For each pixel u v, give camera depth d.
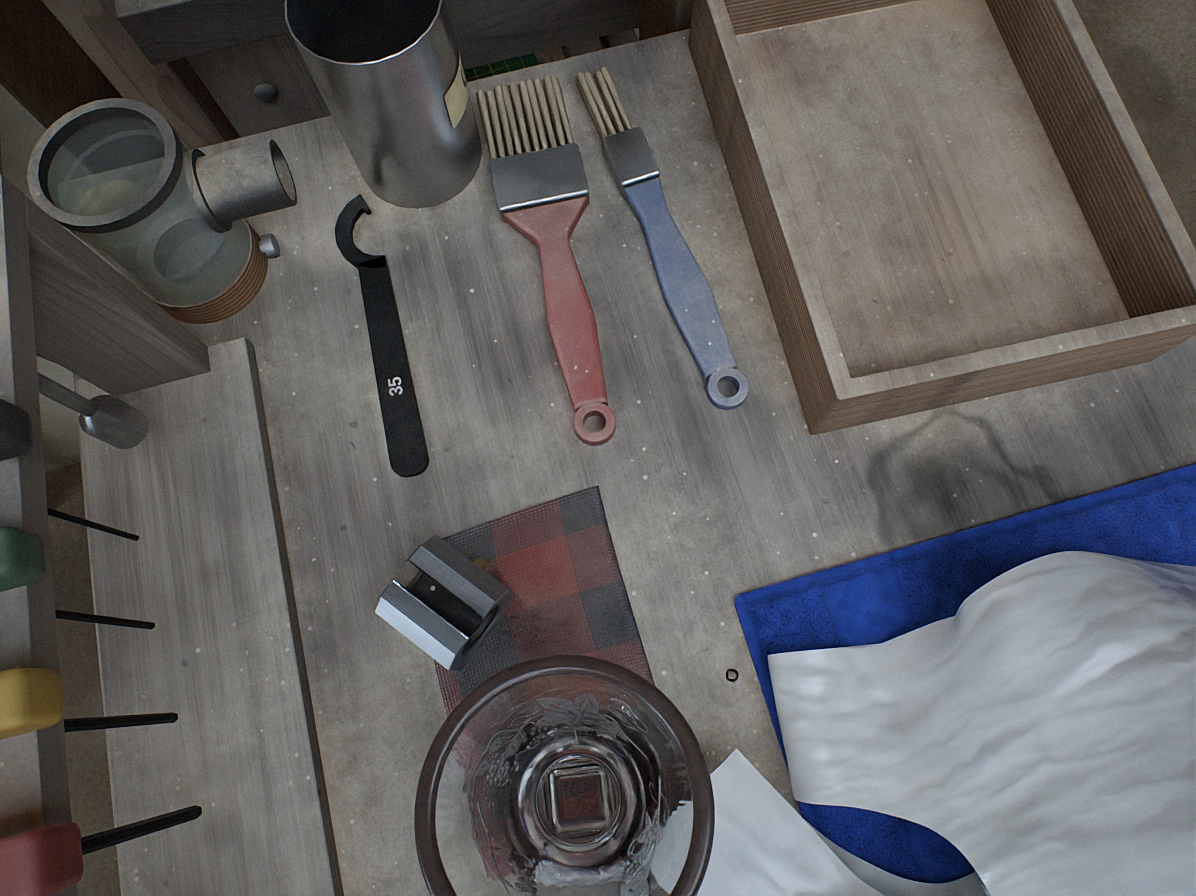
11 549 0.209
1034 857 0.288
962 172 0.437
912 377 0.355
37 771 0.218
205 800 0.353
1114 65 1.470
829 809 0.352
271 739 0.359
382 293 0.429
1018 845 0.293
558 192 0.432
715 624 0.380
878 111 0.449
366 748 0.369
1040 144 0.441
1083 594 0.314
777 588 0.380
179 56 0.520
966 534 0.385
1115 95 0.394
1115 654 0.298
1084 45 0.403
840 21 0.468
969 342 0.408
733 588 0.385
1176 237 0.371
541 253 0.426
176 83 0.579
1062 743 0.295
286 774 0.355
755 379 0.415
